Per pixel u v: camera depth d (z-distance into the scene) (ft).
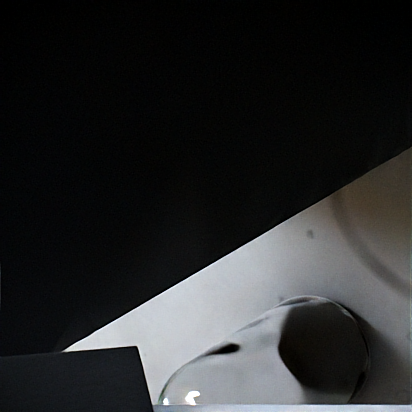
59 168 0.648
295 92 0.870
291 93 0.865
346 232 1.235
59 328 0.681
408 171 1.177
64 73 0.633
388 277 1.222
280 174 0.880
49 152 0.637
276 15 0.820
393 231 1.205
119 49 0.670
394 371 1.249
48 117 0.630
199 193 0.783
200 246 0.801
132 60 0.684
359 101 0.974
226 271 1.334
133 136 0.702
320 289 1.272
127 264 0.727
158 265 0.759
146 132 0.713
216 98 0.774
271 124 0.849
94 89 0.659
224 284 1.341
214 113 0.777
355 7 0.927
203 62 0.751
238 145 0.814
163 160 0.736
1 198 0.611
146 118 0.709
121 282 0.726
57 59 0.625
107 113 0.674
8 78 0.595
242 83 0.800
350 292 1.252
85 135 0.661
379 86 1.002
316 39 0.881
